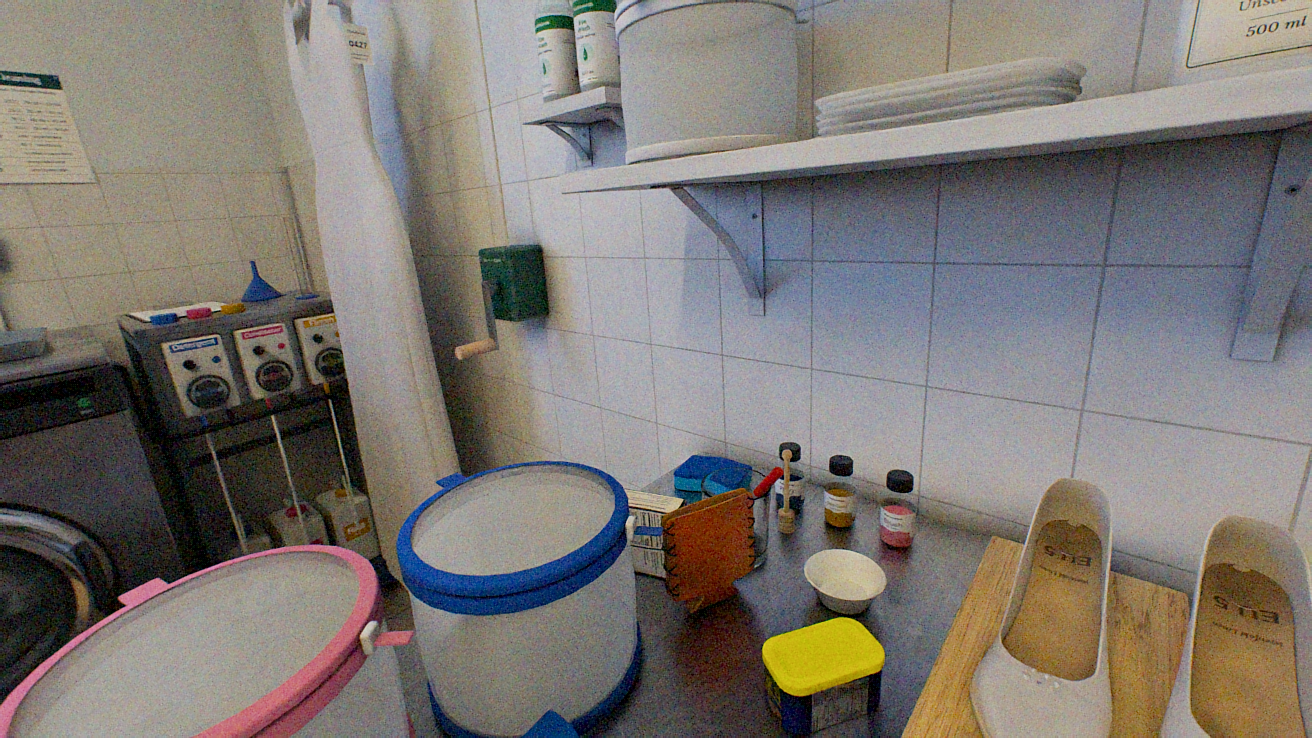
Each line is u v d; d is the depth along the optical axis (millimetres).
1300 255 407
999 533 646
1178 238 486
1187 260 485
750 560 579
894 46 597
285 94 1841
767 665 437
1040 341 573
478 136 1157
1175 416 516
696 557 541
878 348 691
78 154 1631
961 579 577
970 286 604
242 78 1891
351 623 354
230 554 1685
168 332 1393
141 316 1561
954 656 459
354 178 1159
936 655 487
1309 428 462
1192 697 387
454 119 1202
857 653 436
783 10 540
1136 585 522
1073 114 326
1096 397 552
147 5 1703
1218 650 401
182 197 1814
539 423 1268
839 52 637
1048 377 575
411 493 1318
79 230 1653
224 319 1475
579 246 1026
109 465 1212
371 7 1324
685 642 524
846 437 751
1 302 1562
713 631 535
